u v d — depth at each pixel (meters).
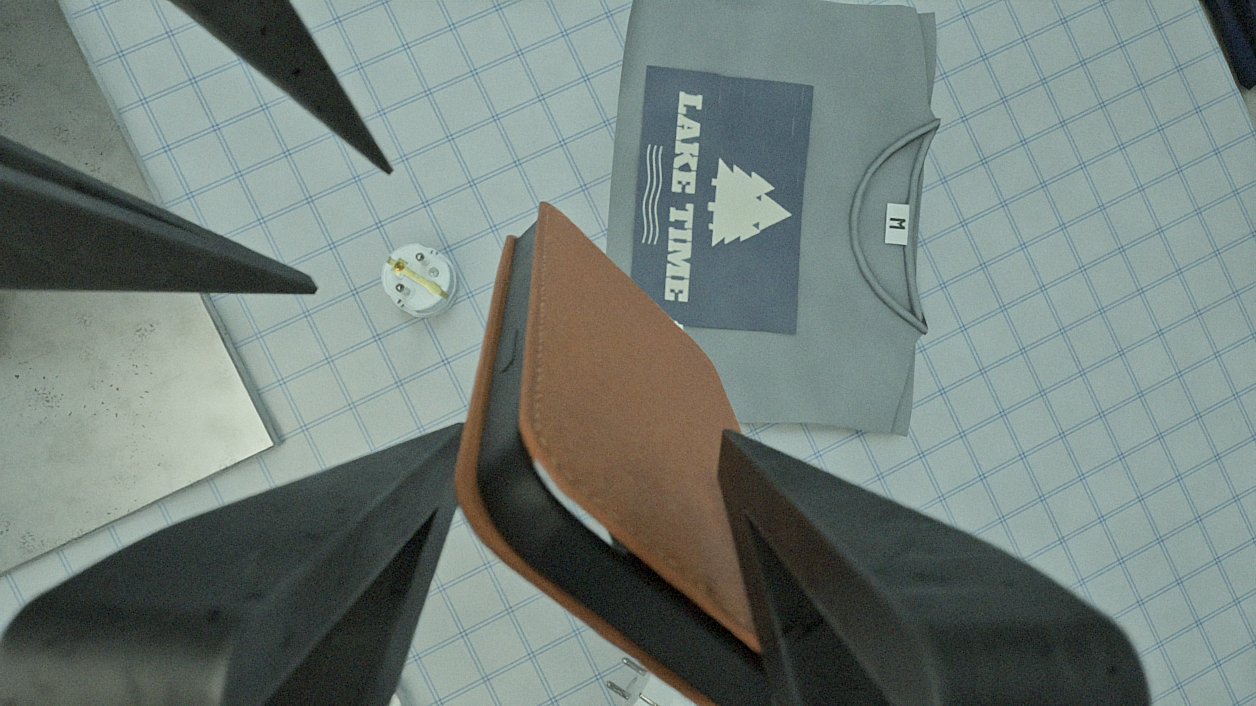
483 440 0.131
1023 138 0.606
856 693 0.108
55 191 0.119
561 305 0.173
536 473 0.117
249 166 0.551
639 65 0.547
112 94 0.543
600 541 0.118
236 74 0.551
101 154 0.528
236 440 0.533
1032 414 0.602
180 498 0.542
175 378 0.530
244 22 0.122
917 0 0.600
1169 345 0.614
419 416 0.559
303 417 0.551
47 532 0.520
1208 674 0.612
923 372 0.595
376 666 0.107
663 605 0.122
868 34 0.563
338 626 0.112
